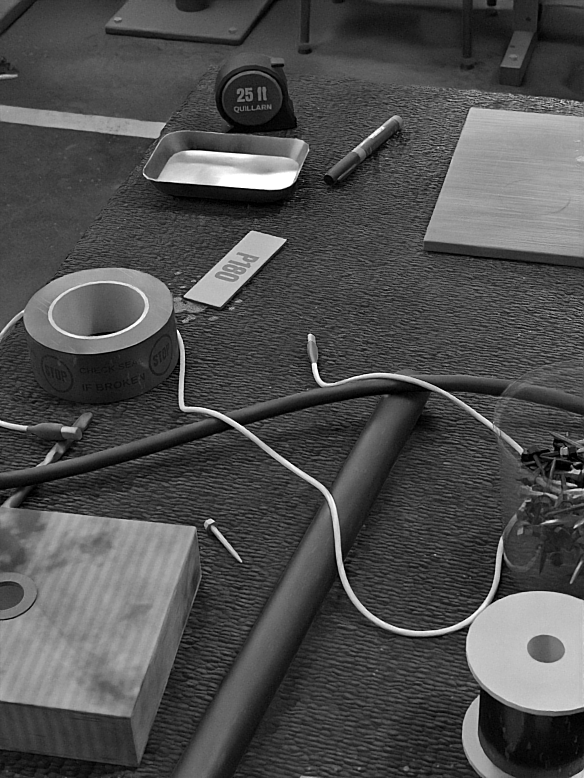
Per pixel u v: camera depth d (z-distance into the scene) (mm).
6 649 918
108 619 934
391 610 997
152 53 3805
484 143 1467
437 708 929
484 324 1249
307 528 1063
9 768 906
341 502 1035
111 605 944
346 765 897
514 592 1005
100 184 3290
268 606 964
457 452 1121
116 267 1342
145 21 3903
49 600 950
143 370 1180
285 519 1071
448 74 3641
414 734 913
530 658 850
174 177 1440
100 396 1180
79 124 3516
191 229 1387
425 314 1264
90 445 1145
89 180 3306
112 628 928
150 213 1414
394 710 929
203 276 1325
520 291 1285
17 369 1226
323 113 1559
